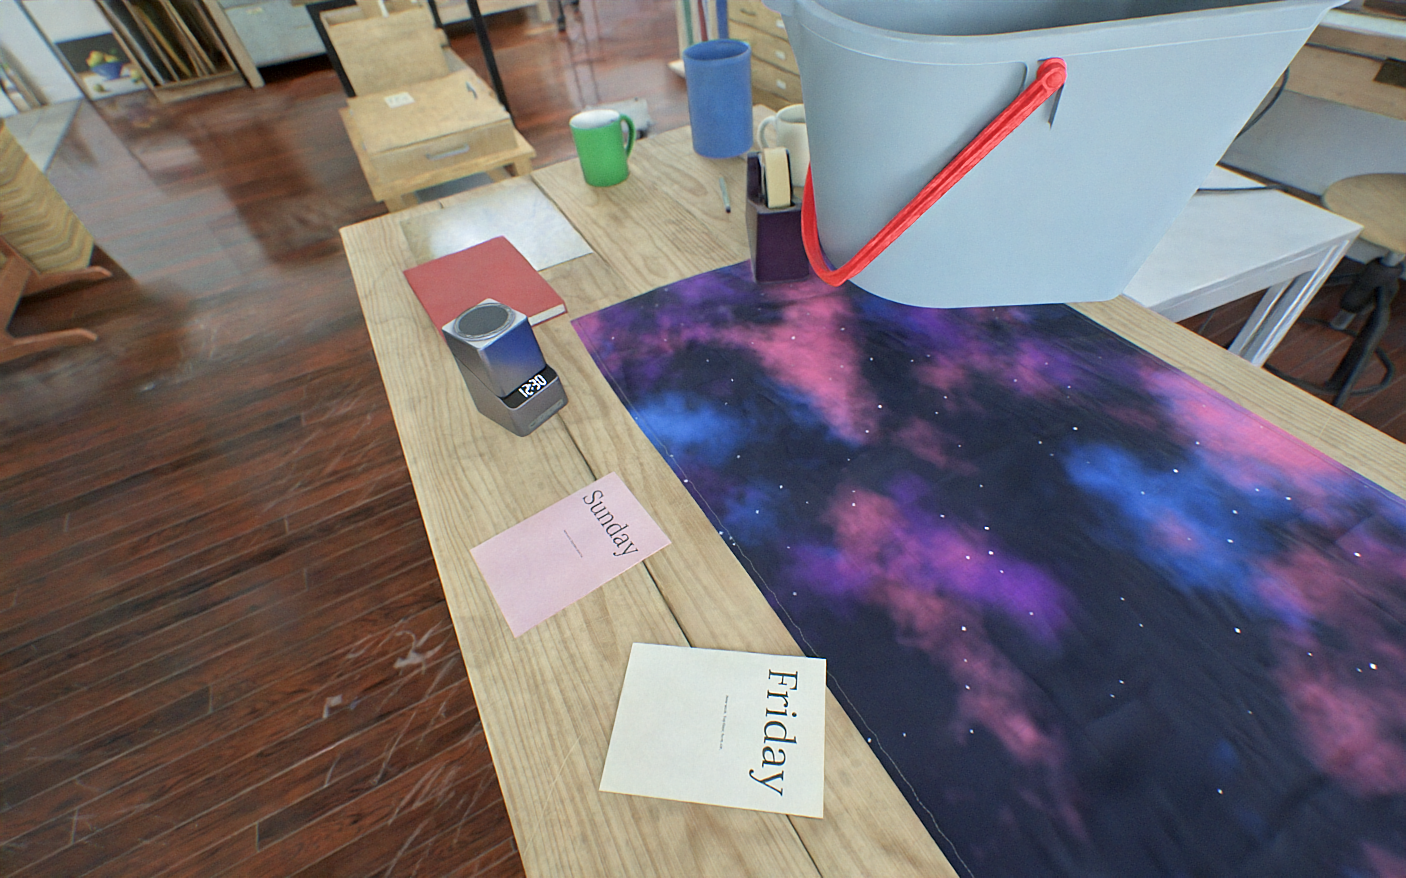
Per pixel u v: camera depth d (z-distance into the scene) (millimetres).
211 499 1655
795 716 441
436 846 1068
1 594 1499
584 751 439
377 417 1823
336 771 1164
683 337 745
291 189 2968
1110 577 495
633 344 744
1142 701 431
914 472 581
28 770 1210
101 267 2587
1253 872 363
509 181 1080
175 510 1639
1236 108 417
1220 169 972
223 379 2005
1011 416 619
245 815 1125
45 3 3935
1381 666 434
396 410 699
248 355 2083
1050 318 716
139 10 3793
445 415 687
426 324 808
